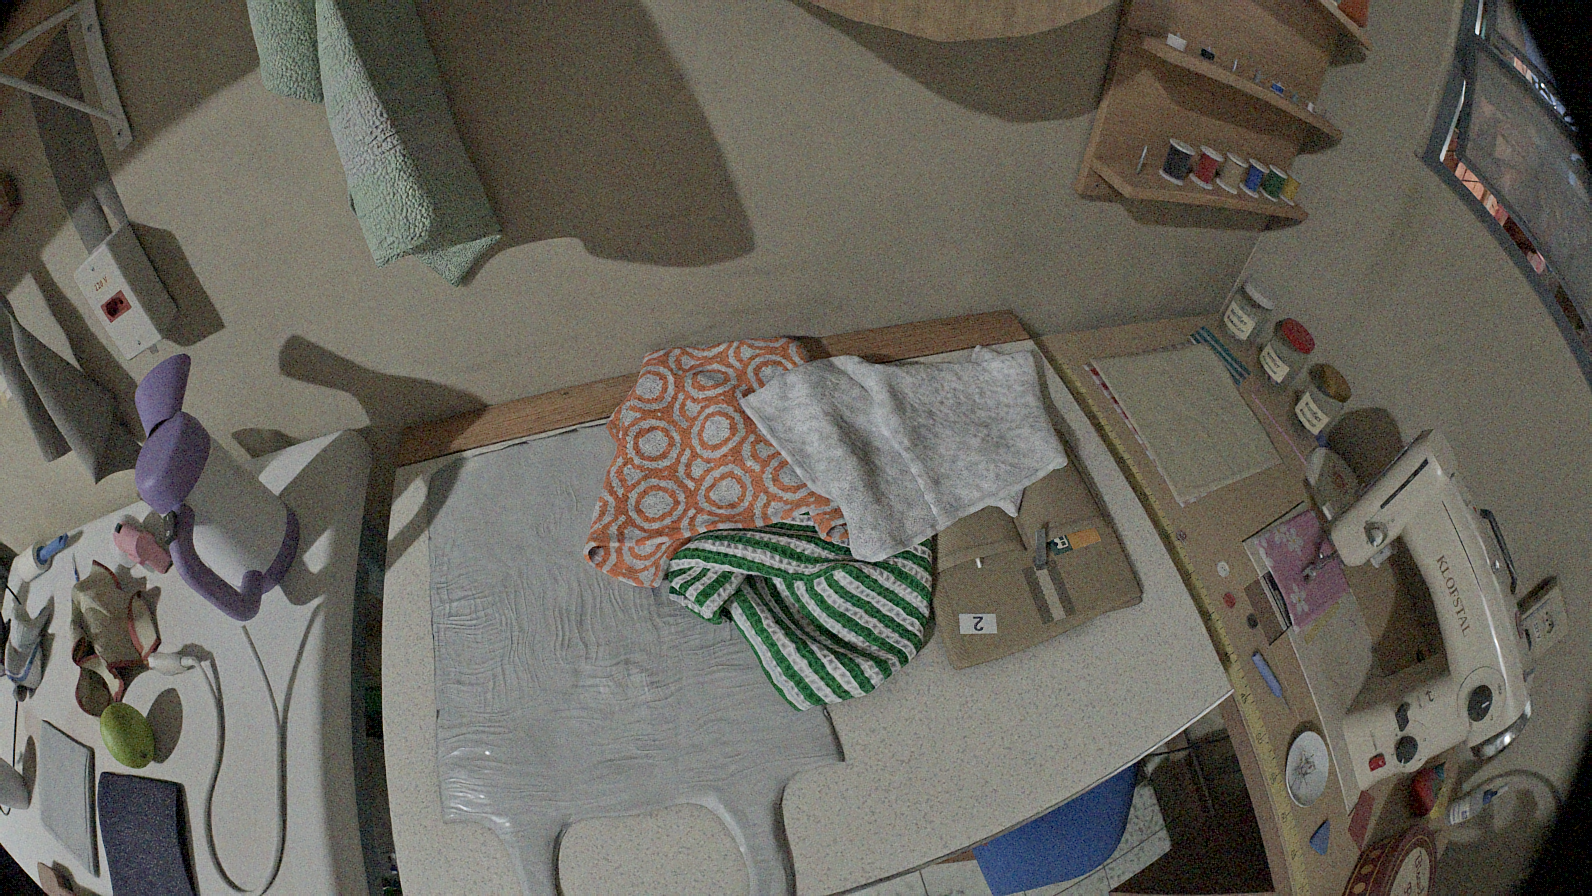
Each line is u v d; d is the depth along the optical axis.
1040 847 0.540
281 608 0.363
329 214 0.333
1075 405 0.546
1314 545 0.469
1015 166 0.477
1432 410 0.357
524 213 0.402
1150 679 0.373
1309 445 0.565
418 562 0.442
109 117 0.139
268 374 0.416
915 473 0.440
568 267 0.455
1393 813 0.237
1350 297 0.478
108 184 0.183
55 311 0.209
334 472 0.450
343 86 0.182
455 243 0.338
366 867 0.335
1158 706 0.358
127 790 0.204
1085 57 0.379
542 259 0.441
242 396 0.418
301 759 0.289
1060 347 0.657
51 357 0.209
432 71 0.259
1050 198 0.516
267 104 0.238
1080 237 0.570
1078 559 0.427
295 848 0.244
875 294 0.575
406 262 0.396
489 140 0.344
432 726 0.358
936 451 0.463
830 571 0.396
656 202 0.431
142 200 0.221
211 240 0.290
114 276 0.220
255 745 0.286
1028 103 0.419
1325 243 0.497
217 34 0.170
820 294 0.557
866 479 0.424
